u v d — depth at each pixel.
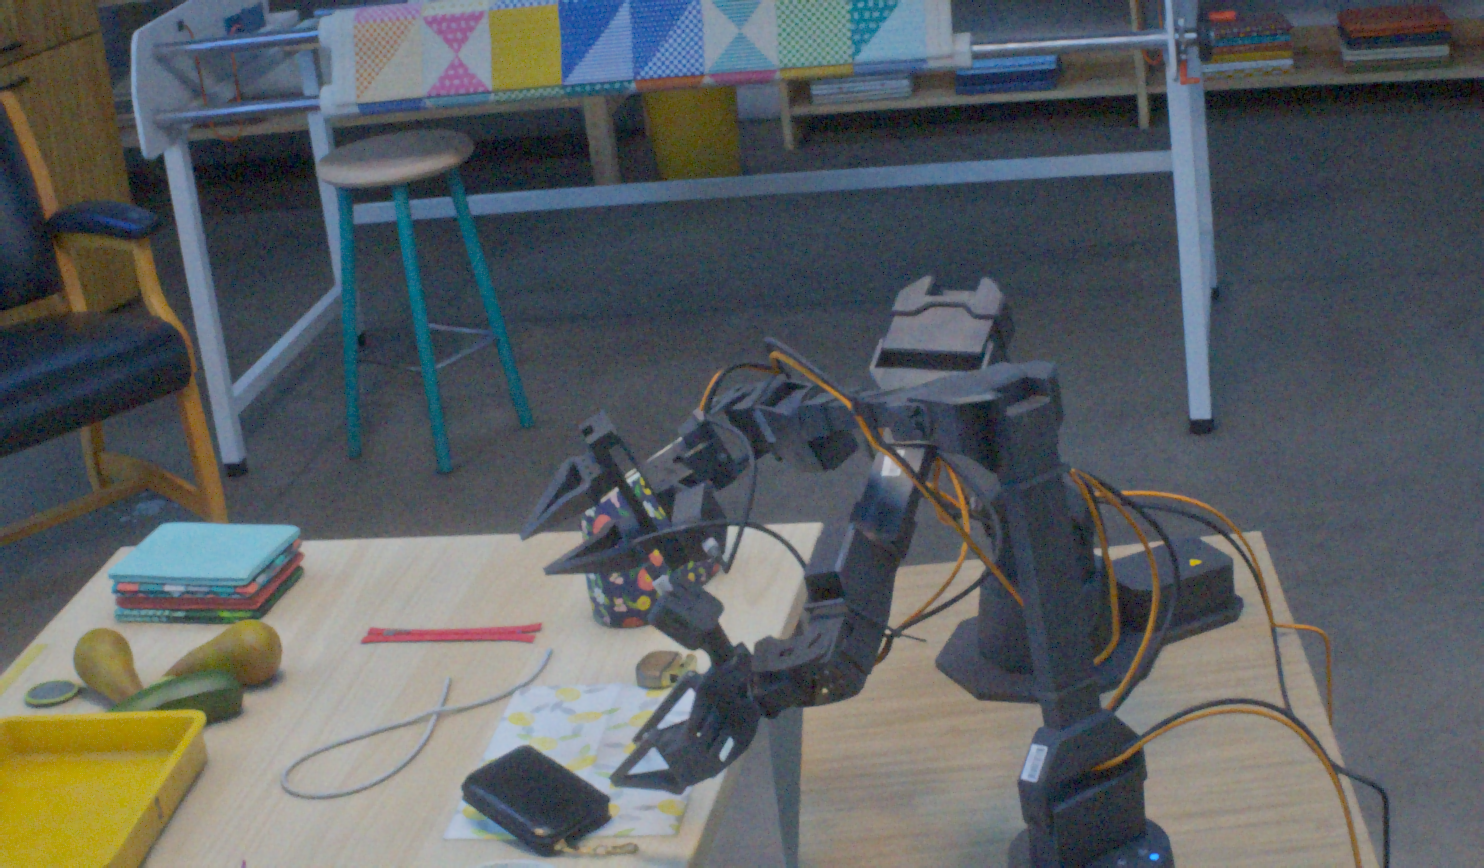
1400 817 3.488
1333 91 7.254
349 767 2.252
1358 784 3.590
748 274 6.212
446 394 5.645
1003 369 1.868
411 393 5.680
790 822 2.709
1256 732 2.210
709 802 2.122
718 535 2.038
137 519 5.147
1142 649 1.925
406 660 2.451
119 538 5.059
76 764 2.303
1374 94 7.177
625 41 4.755
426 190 7.353
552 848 2.071
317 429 5.530
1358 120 6.930
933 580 2.592
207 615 2.579
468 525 4.911
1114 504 1.872
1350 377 5.101
